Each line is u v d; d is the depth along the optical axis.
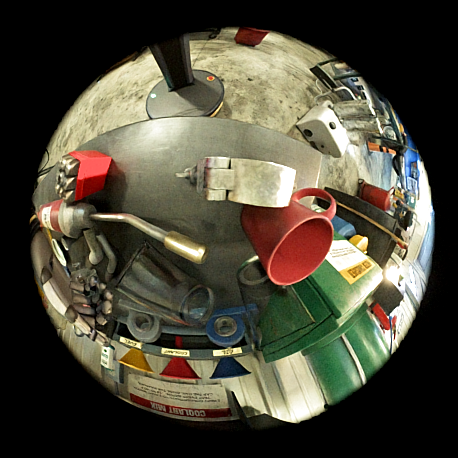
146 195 0.141
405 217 0.418
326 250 0.114
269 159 0.150
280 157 0.150
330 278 0.211
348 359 0.086
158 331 0.208
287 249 0.167
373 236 0.560
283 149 0.145
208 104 0.493
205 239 0.188
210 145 0.130
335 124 0.500
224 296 0.265
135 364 0.137
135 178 0.126
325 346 0.174
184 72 0.242
